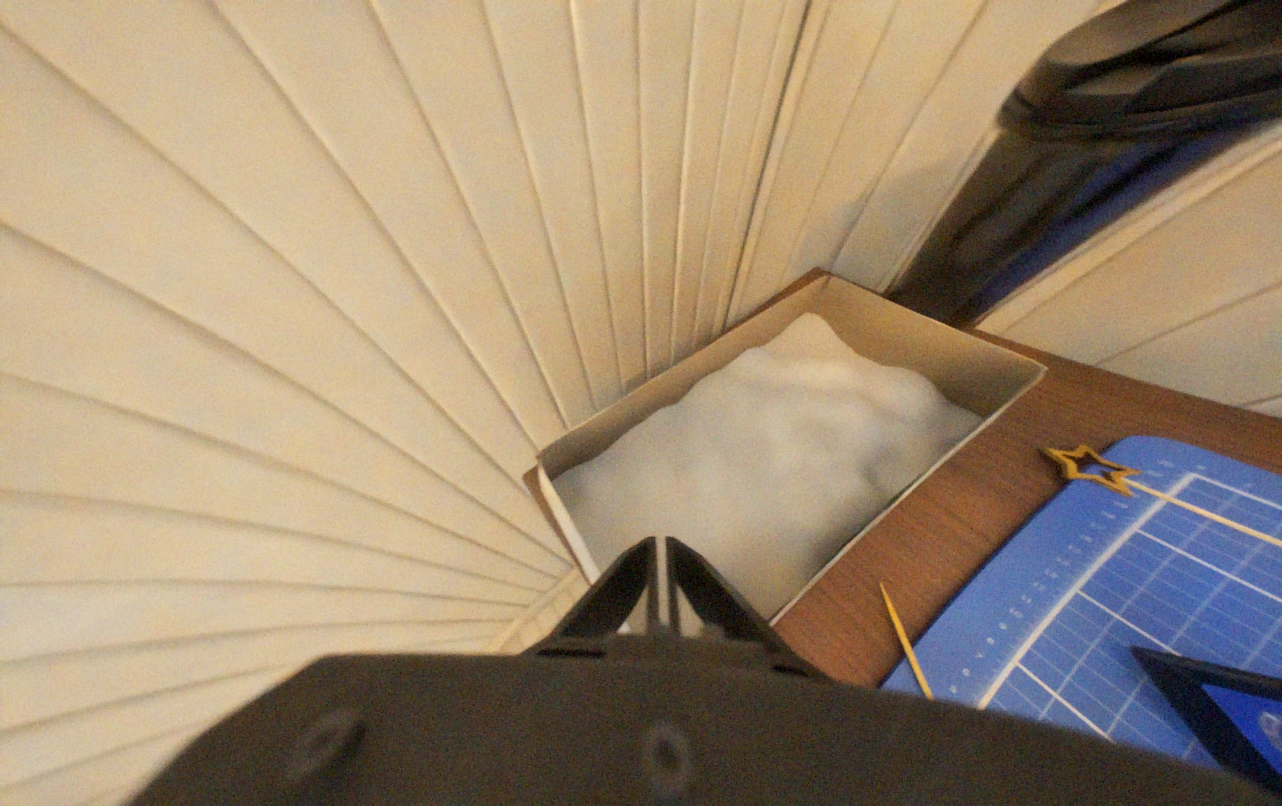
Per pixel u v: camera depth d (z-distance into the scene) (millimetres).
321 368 198
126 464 179
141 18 118
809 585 126
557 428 398
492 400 301
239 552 244
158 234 140
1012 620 163
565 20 173
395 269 189
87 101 122
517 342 277
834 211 309
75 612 213
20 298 136
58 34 115
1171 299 218
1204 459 199
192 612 254
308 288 173
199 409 179
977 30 214
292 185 149
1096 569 173
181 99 127
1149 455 202
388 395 234
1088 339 245
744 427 200
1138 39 141
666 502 178
